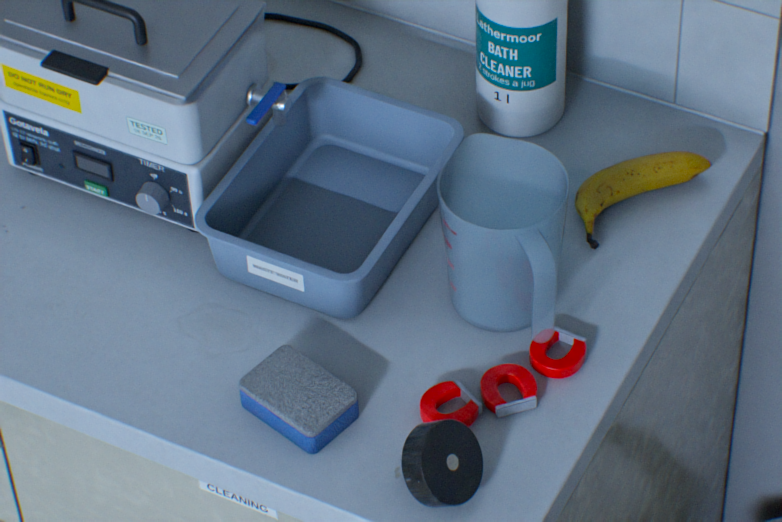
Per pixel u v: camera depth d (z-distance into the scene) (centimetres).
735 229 228.9
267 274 211.4
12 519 235.2
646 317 211.1
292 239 219.2
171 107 207.6
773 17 217.2
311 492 198.0
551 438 201.4
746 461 266.1
